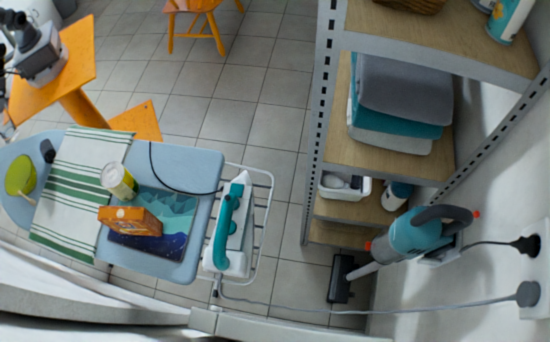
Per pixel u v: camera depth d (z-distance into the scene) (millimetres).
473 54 421
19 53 960
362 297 1578
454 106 885
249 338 865
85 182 888
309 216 1231
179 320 1041
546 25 397
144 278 1629
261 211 1771
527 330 376
